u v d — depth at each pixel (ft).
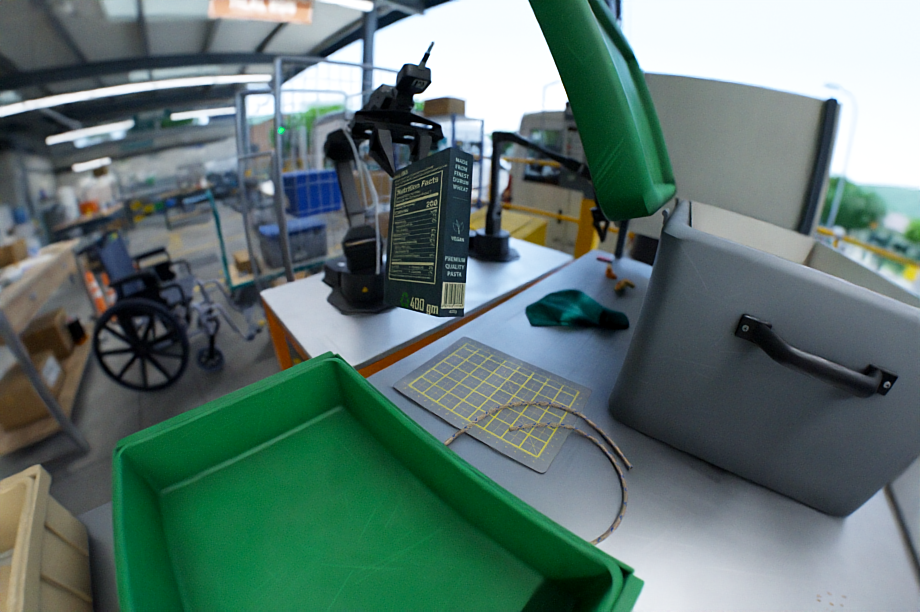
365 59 12.489
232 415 0.896
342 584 0.606
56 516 0.390
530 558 0.652
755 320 0.713
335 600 0.561
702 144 2.320
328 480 0.925
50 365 3.043
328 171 4.863
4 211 8.215
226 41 15.351
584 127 0.959
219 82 24.664
